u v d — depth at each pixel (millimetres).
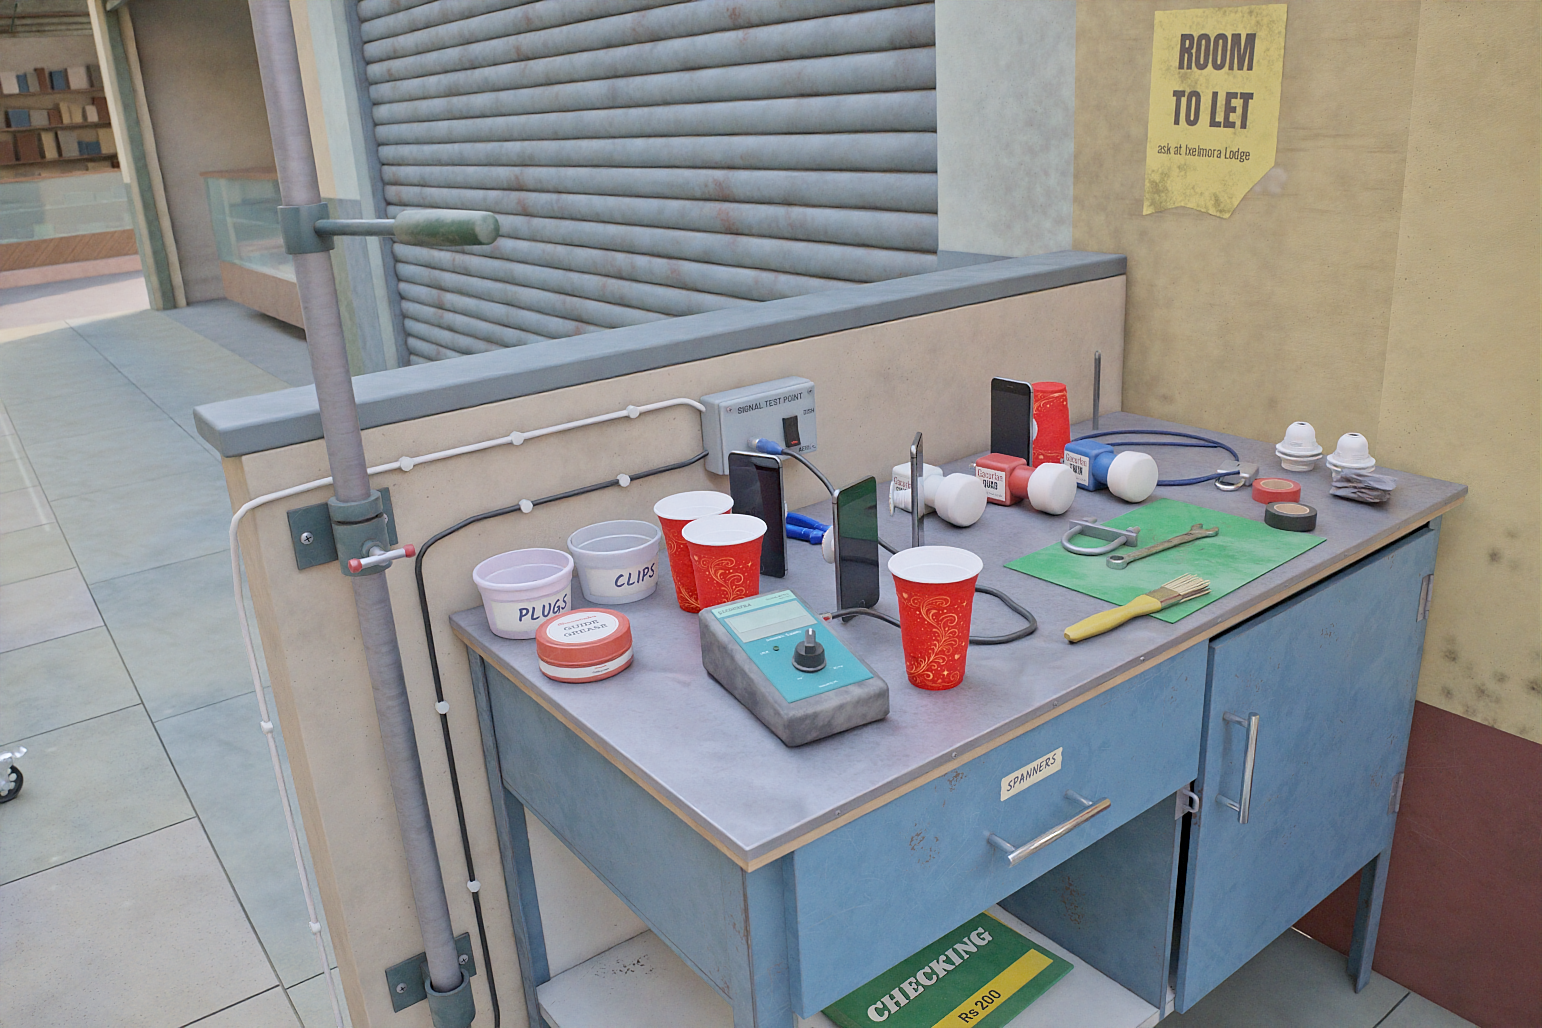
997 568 1255
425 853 1189
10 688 2864
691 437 1358
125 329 8343
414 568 1189
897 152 2222
